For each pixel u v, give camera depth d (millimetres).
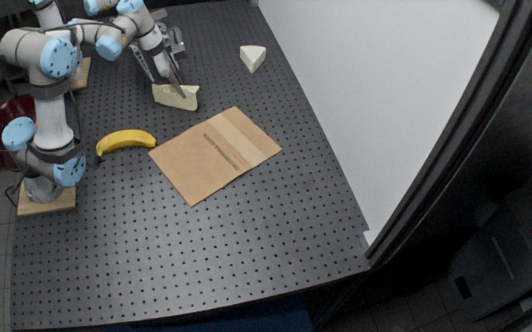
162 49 888
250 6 1500
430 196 588
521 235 1152
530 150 1232
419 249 1722
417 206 591
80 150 706
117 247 778
